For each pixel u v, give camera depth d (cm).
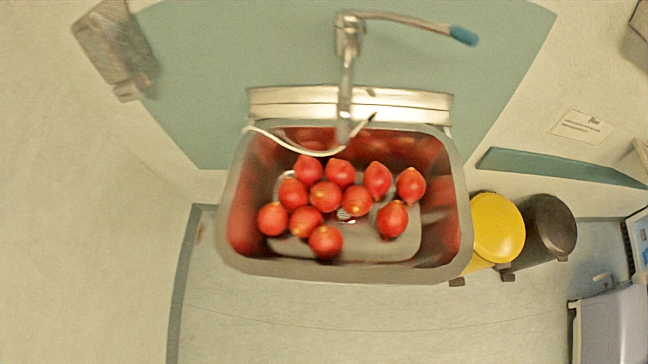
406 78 46.7
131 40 30.1
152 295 86.2
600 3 17.3
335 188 50.5
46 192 36.2
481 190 90.6
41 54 23.8
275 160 57.3
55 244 38.9
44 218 35.2
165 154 77.9
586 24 22.9
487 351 95.0
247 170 48.7
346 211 51.8
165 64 41.8
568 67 33.6
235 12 33.3
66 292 40.2
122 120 58.0
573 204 96.8
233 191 43.9
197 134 67.0
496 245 72.9
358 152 55.9
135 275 77.0
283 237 53.7
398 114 51.7
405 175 51.7
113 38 25.5
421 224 54.2
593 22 21.6
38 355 19.7
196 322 104.7
